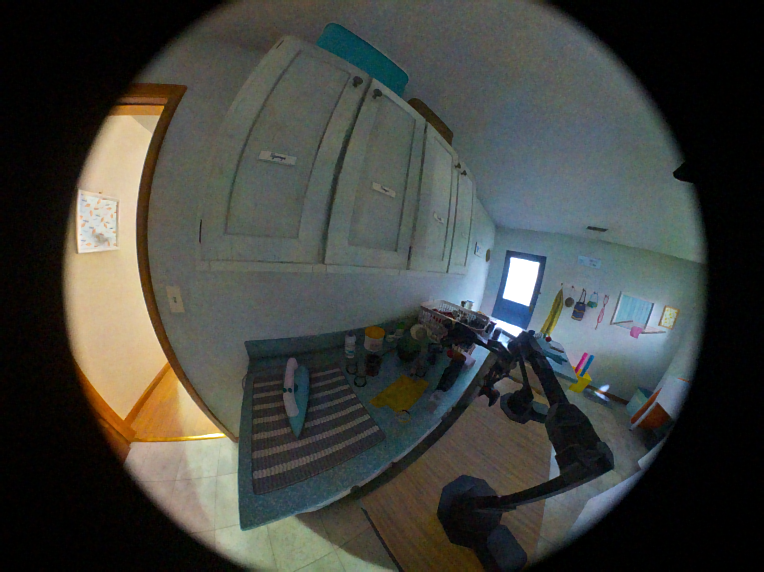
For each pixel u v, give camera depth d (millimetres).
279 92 117
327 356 628
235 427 353
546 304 1538
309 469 146
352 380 514
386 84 254
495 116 382
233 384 383
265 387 336
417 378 573
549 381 150
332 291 672
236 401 384
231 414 352
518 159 610
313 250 297
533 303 1740
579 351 946
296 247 271
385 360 684
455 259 714
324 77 145
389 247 435
